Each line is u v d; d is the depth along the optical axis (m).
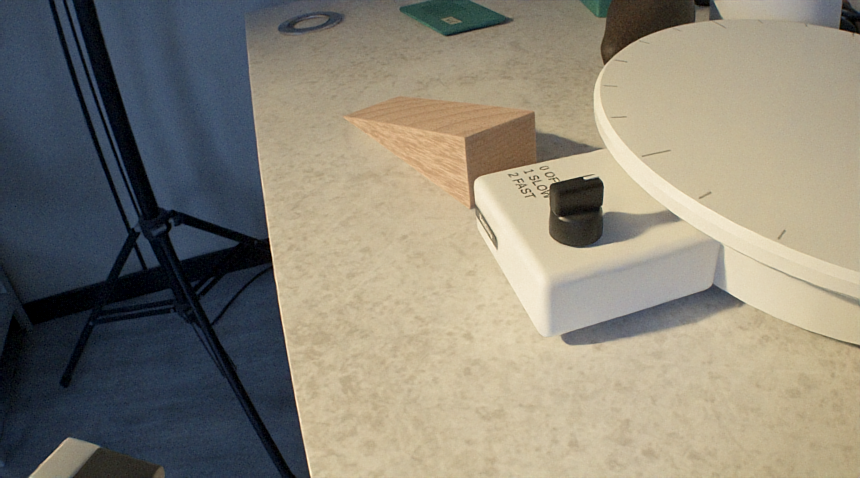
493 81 0.489
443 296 0.310
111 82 0.936
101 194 1.386
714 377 0.255
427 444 0.246
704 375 0.256
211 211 1.493
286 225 0.368
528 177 0.312
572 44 0.538
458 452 0.242
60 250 1.429
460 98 0.471
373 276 0.326
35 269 1.435
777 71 0.352
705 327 0.277
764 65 0.359
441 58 0.534
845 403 0.233
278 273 0.335
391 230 0.354
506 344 0.283
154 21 1.209
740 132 0.297
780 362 0.256
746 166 0.274
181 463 1.156
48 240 1.405
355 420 0.258
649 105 0.324
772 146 0.286
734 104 0.320
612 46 0.460
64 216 1.386
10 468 1.151
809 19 0.443
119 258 1.135
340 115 0.468
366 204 0.376
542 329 0.271
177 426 1.227
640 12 0.462
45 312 1.495
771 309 0.264
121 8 1.171
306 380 0.277
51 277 1.461
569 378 0.264
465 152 0.340
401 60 0.539
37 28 1.132
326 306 0.312
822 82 0.339
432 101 0.434
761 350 0.262
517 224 0.284
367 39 0.589
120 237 1.460
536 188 0.304
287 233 0.361
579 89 0.467
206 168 1.430
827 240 0.230
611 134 0.307
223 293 1.532
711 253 0.271
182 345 1.406
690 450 0.230
